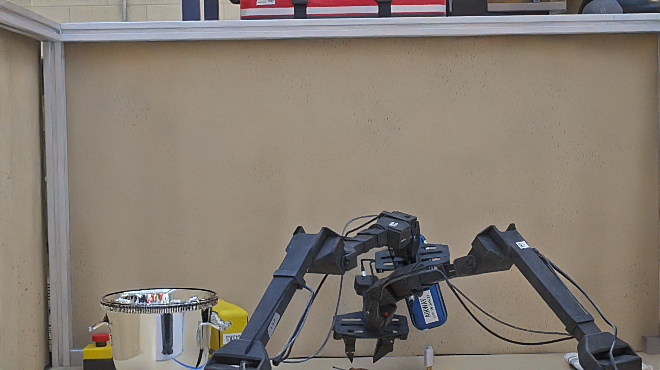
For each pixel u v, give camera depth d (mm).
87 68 2677
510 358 2661
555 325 2721
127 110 2685
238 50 2681
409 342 2710
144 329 2212
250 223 2705
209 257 2697
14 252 2364
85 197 2690
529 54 2687
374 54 2688
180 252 2692
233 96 2686
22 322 2454
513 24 2646
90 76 2677
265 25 2629
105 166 2684
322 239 2018
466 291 2716
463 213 2709
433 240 2712
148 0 6927
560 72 2694
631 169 2704
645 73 2695
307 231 2708
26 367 2475
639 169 2704
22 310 2454
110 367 2575
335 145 2694
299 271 1966
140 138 2691
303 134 2694
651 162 2709
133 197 2698
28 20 2359
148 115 2687
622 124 2701
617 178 2707
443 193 2709
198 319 2250
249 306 2715
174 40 2658
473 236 2709
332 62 2686
